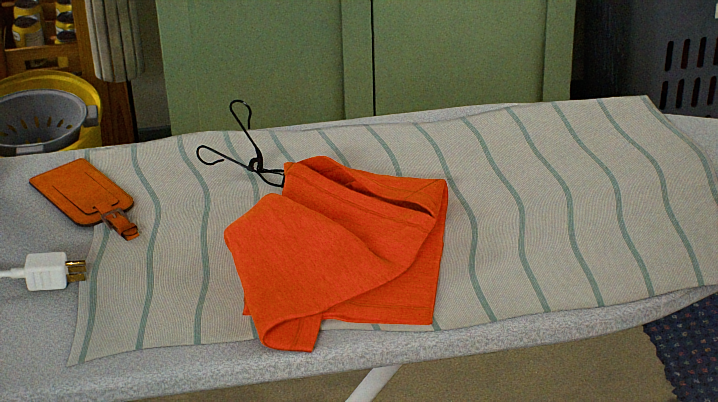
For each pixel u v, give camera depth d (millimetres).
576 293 1264
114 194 1403
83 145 2721
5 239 1359
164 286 1290
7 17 3358
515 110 1525
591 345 2574
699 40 2680
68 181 1426
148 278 1300
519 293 1267
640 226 1346
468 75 2706
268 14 2563
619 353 2553
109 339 1230
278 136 1495
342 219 1344
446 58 2677
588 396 2463
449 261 1309
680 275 1282
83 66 2984
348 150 1469
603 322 1247
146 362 1206
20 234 1365
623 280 1278
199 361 1205
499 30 2662
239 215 1379
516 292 1268
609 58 2865
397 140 1482
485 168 1435
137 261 1322
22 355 1218
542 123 1502
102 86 3018
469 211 1374
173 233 1358
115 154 1475
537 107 1529
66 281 1290
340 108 2700
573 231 1342
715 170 1422
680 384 2476
